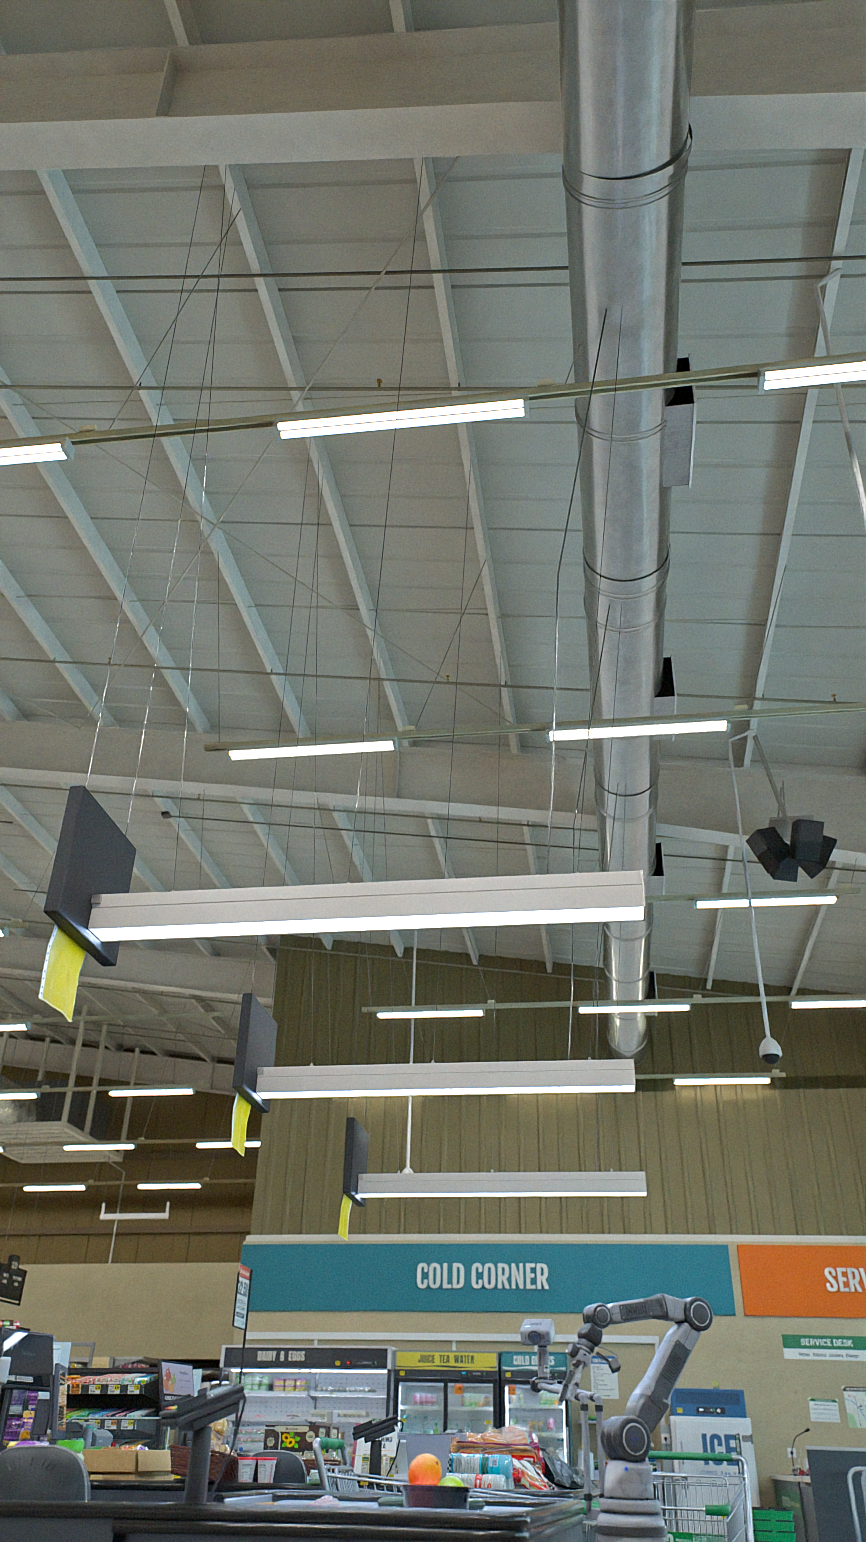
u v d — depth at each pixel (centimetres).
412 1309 1359.1
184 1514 240.0
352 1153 715.5
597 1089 532.2
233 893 372.3
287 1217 1440.2
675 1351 294.1
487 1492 402.2
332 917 362.7
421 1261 1384.2
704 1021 1491.0
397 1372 1264.9
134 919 372.7
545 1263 1363.3
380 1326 1357.7
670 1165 1407.3
